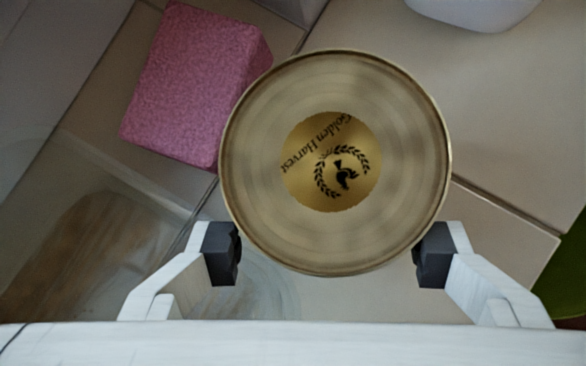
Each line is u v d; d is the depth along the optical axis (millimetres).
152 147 239
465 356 92
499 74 256
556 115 248
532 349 93
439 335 97
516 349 93
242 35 238
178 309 121
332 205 139
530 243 242
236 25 239
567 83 249
